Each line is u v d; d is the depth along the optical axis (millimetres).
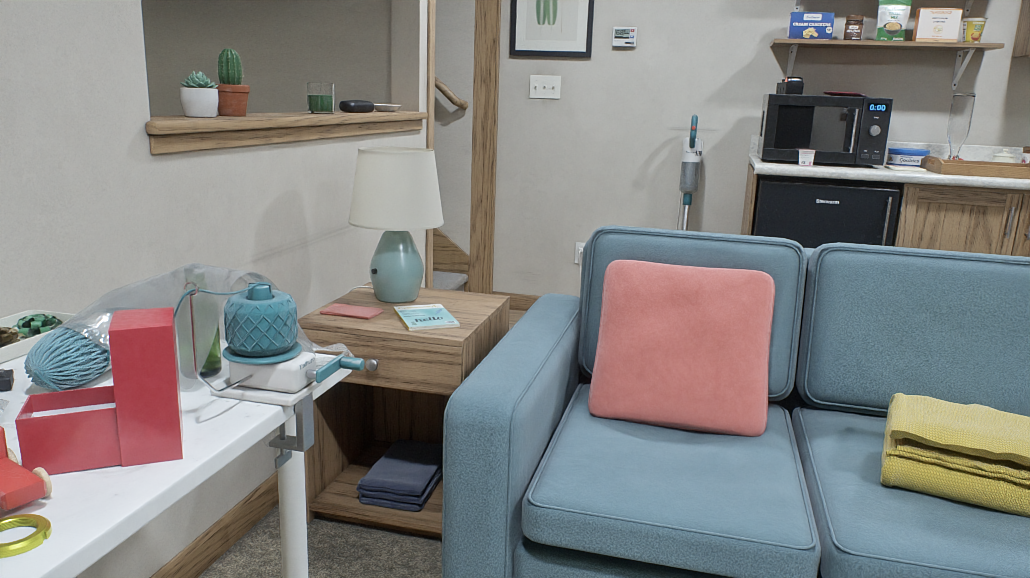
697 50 3687
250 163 1903
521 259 4153
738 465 1583
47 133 1312
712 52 3673
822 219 3159
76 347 970
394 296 2104
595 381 1785
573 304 2117
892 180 3043
